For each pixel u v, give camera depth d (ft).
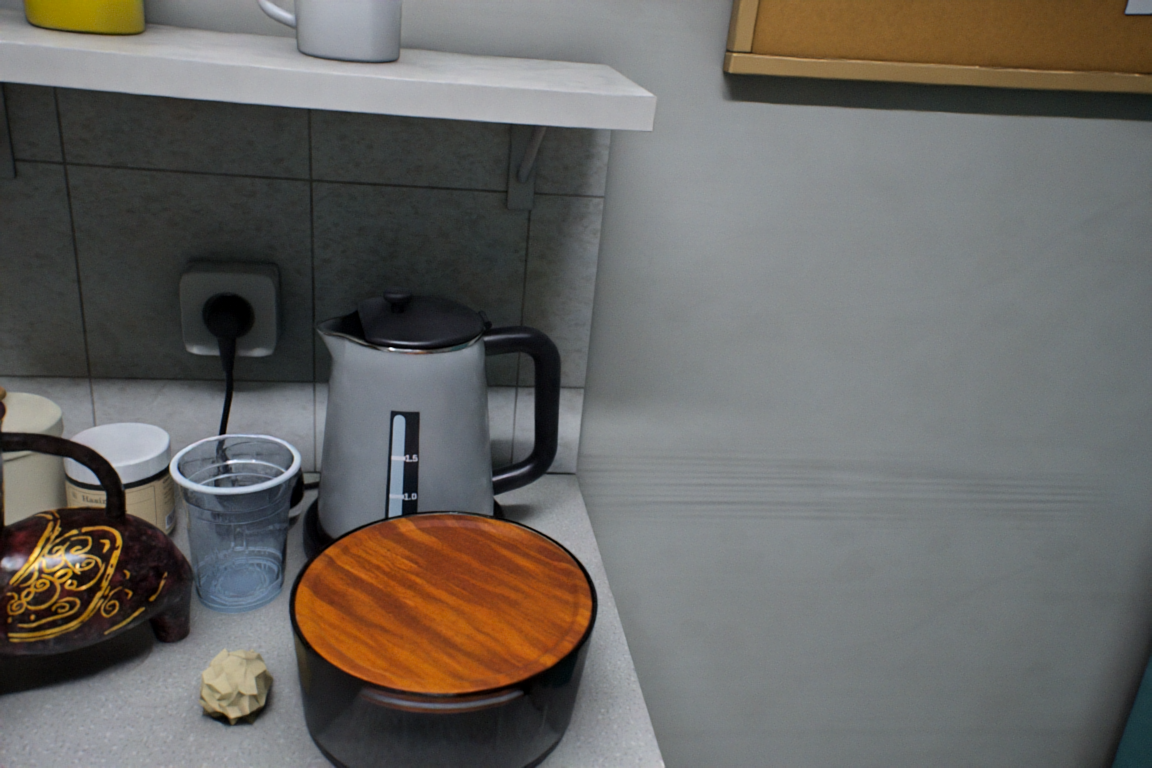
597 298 3.270
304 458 3.312
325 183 2.971
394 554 2.401
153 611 2.349
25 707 2.284
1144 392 3.700
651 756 2.278
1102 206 3.388
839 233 3.297
